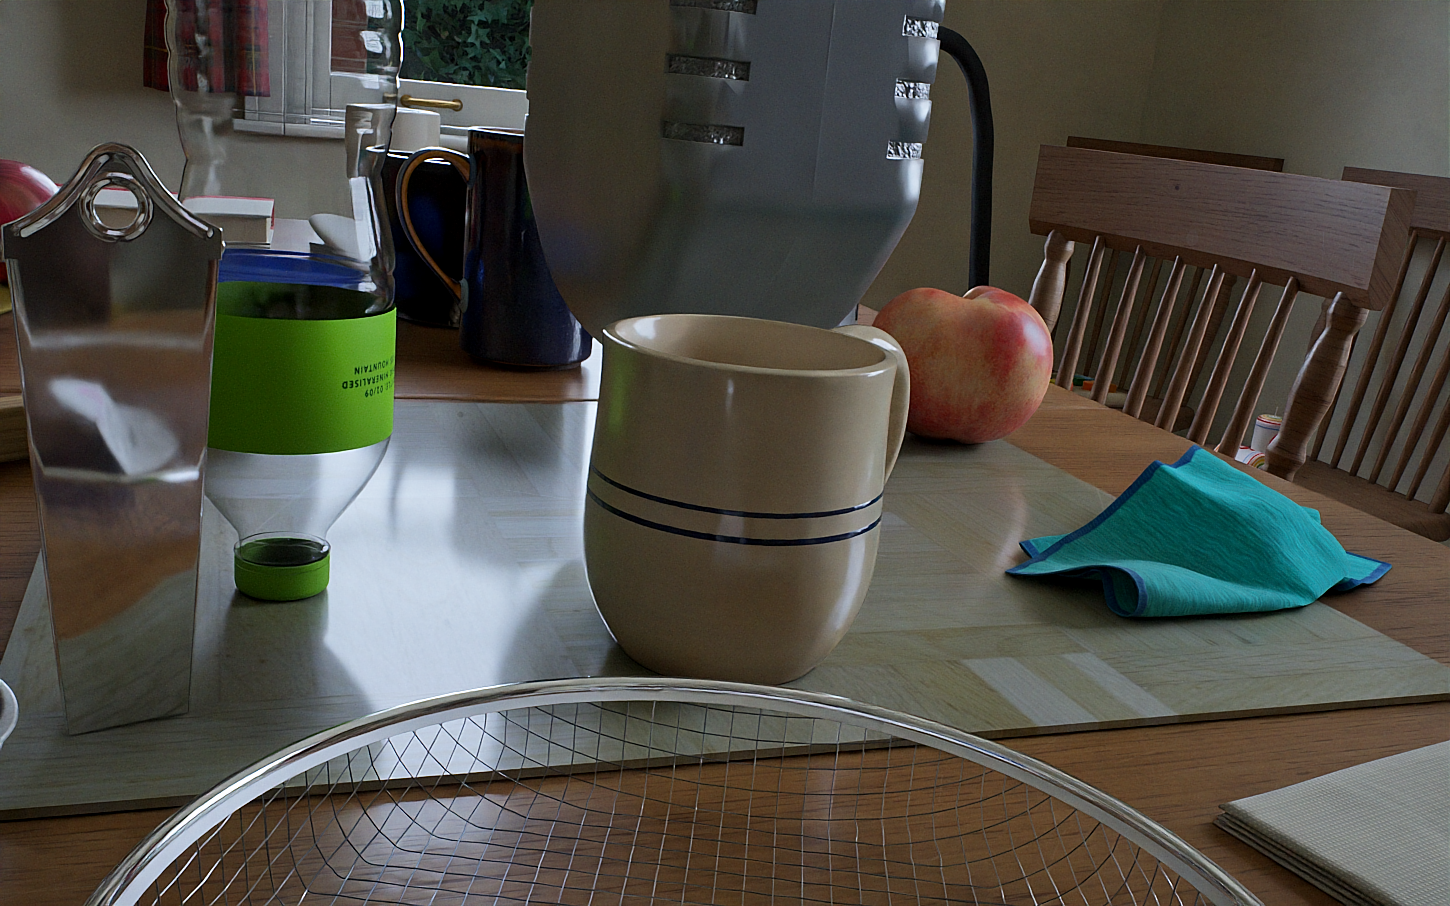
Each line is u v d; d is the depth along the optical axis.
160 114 2.110
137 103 2.094
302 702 0.351
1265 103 2.381
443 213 0.849
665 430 0.357
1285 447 1.065
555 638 0.407
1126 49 2.639
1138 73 2.664
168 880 0.277
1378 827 0.337
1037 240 2.699
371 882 0.283
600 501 0.377
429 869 0.290
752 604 0.363
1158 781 0.362
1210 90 2.513
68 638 0.316
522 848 0.299
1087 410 0.825
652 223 0.501
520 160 0.739
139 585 0.322
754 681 0.381
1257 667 0.438
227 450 0.379
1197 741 0.388
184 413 0.318
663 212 0.495
